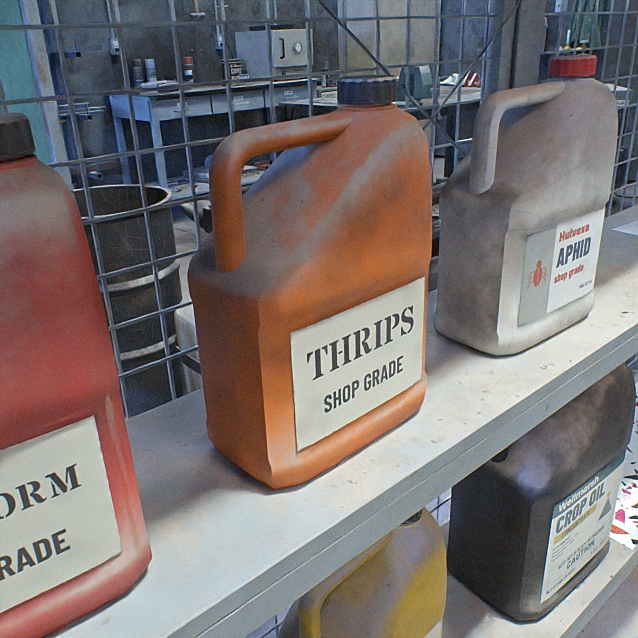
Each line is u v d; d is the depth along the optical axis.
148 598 0.389
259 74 4.834
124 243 1.955
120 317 2.032
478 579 0.885
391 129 0.455
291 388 0.442
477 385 0.606
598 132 0.627
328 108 3.135
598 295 0.794
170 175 5.023
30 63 1.167
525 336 0.649
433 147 0.791
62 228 0.306
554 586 0.851
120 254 1.960
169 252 2.116
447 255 0.658
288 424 0.453
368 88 0.460
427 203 0.488
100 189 2.295
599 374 0.653
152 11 4.563
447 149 4.341
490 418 0.527
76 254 0.313
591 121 0.617
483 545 0.856
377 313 0.481
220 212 0.415
